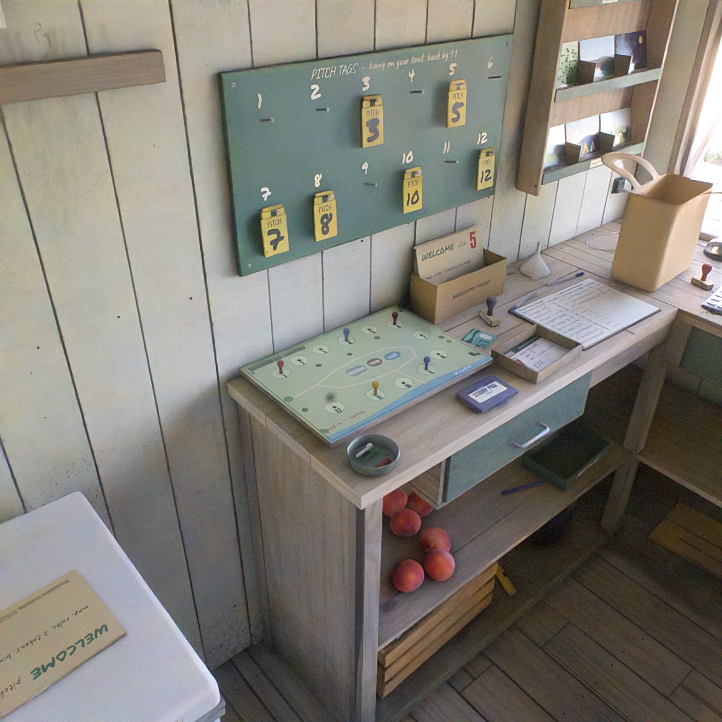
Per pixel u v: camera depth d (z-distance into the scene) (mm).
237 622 1831
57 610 1019
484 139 1621
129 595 1052
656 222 1715
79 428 1260
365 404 1341
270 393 1367
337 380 1407
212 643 1799
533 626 1998
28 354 1137
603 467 1979
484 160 1622
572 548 2161
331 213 1382
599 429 2124
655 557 2135
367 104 1326
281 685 1836
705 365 1747
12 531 1156
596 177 2052
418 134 1475
